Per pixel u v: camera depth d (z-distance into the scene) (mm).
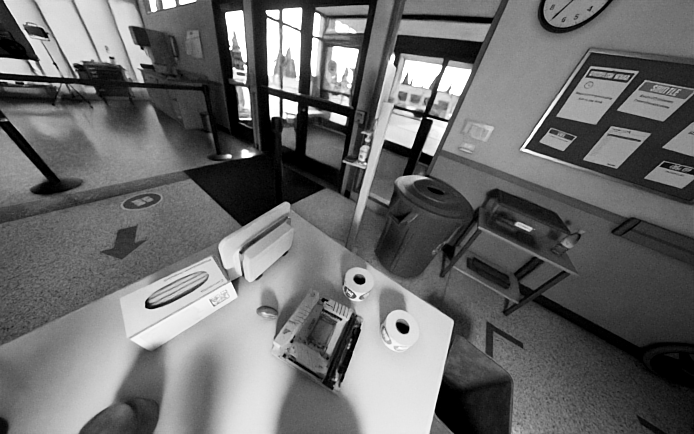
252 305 451
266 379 339
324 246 667
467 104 1289
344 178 2299
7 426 226
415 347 437
